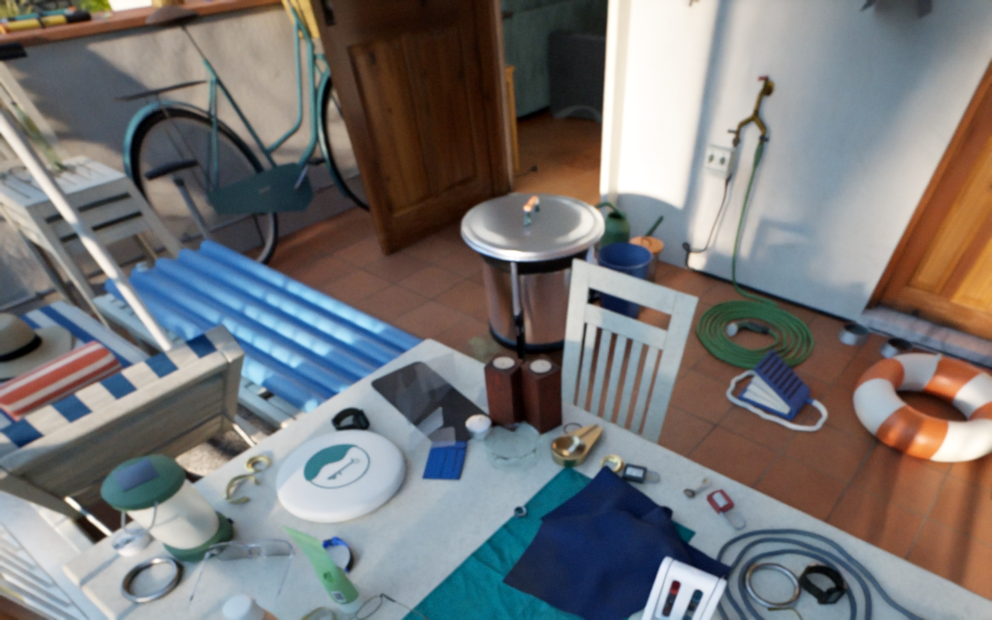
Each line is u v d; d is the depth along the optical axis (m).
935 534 1.723
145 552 0.766
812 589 0.702
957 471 1.894
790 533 0.785
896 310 2.400
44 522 1.554
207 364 0.983
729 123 2.216
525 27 3.745
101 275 2.459
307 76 2.695
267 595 0.723
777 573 0.745
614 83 2.293
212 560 0.758
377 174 2.576
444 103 2.661
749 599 0.720
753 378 2.049
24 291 2.284
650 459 0.881
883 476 1.879
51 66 2.024
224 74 2.436
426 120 2.631
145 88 2.256
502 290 1.957
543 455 0.886
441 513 0.811
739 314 2.495
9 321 1.595
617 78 2.291
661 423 1.228
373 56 2.295
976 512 1.779
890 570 0.748
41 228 1.897
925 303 2.313
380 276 2.727
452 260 2.829
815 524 0.798
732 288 2.656
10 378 1.605
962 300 2.236
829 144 2.063
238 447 1.850
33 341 1.643
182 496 0.684
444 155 2.811
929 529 1.736
